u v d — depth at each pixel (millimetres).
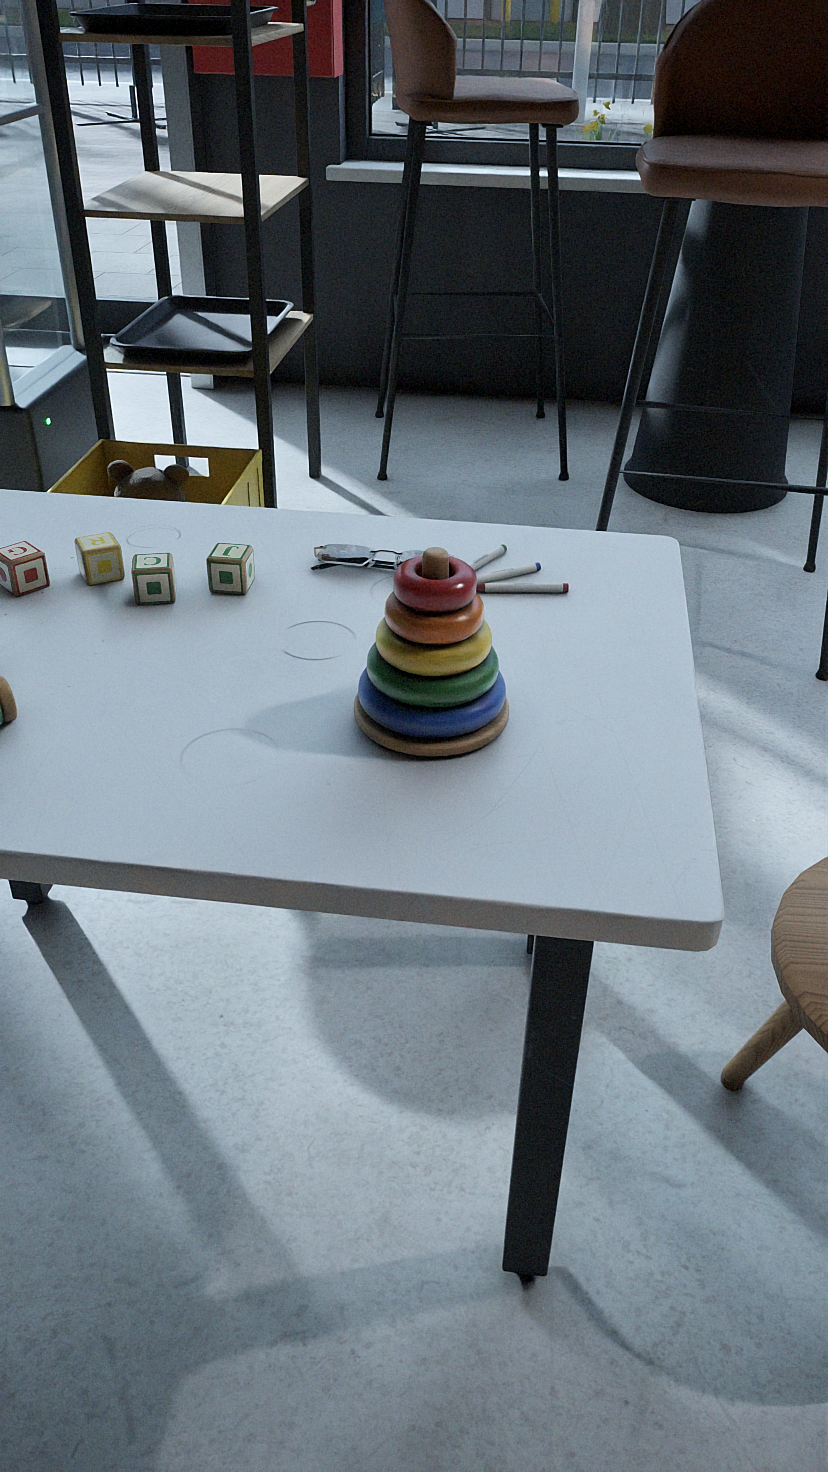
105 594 1014
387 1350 973
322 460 2626
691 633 1995
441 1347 976
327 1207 1082
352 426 2812
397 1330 987
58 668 911
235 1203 1084
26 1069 1207
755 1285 1026
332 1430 920
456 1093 1191
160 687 890
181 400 2496
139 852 730
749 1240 1061
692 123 1767
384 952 1355
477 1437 918
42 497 1186
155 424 2801
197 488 2127
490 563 1077
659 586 1044
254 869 719
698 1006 1294
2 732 837
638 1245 1055
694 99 1748
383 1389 947
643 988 1315
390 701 816
